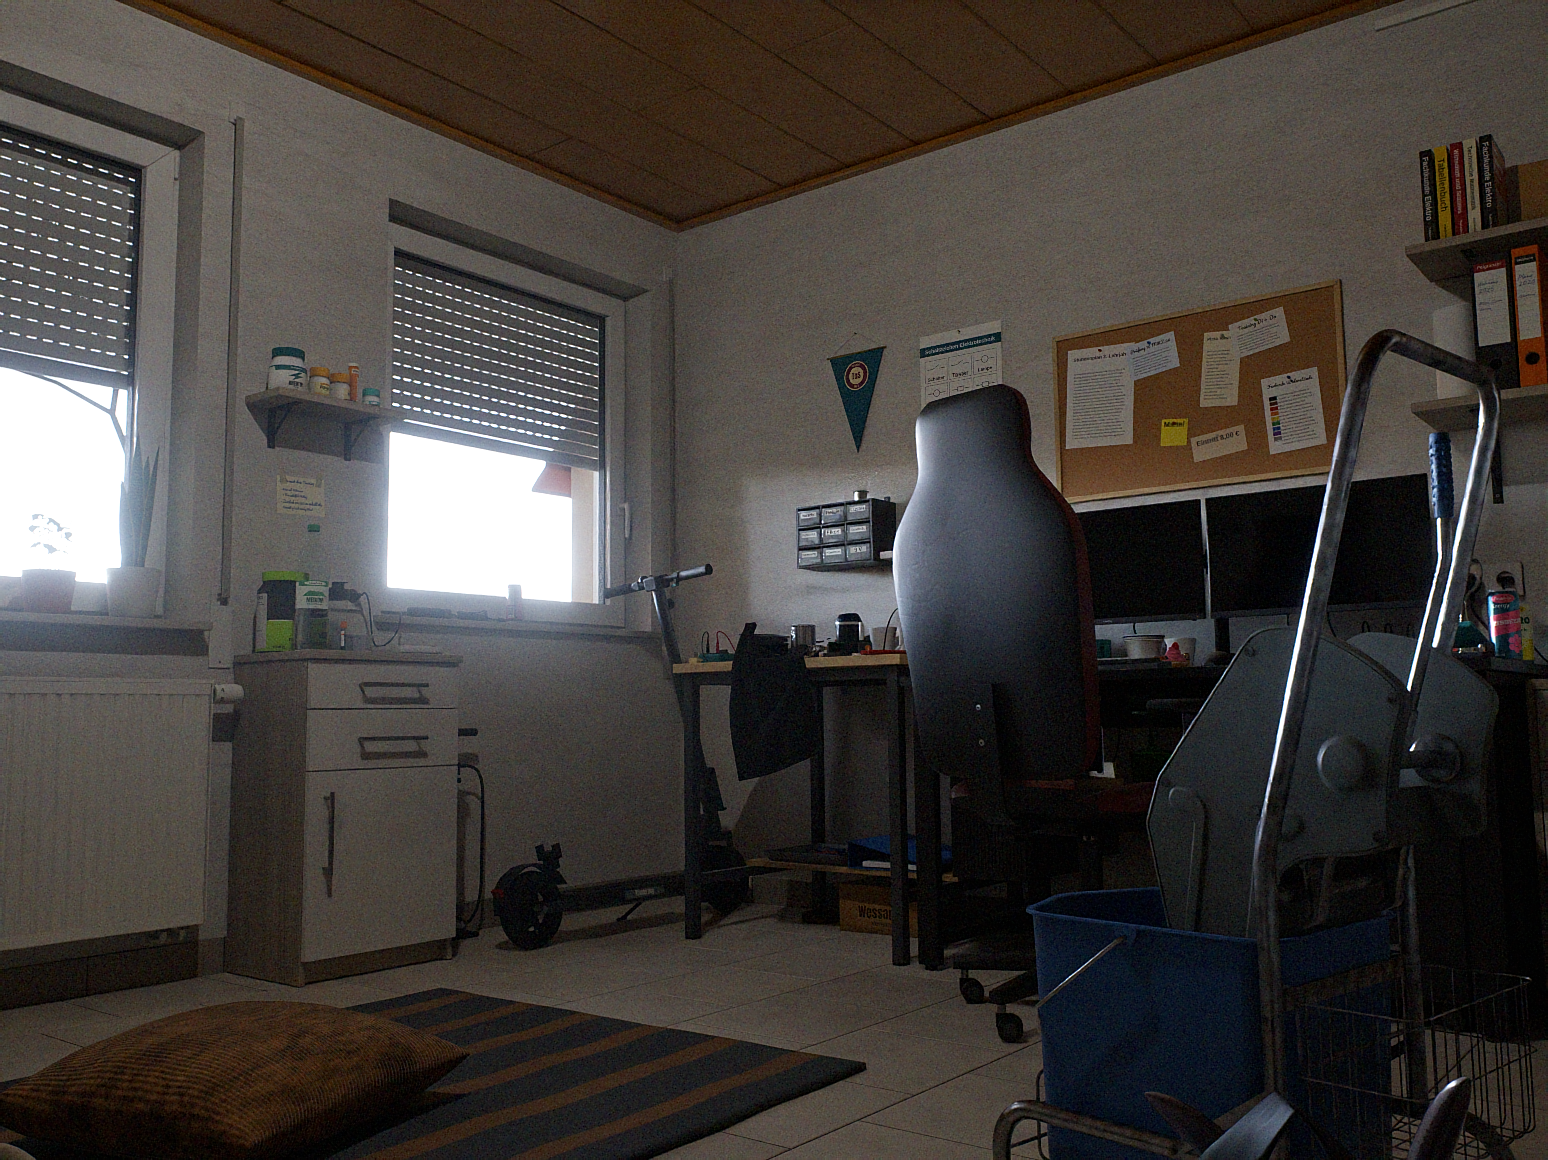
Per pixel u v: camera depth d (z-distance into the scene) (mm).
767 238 4723
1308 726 1330
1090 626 2496
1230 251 3663
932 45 3668
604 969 3365
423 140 4088
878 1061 2438
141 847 3122
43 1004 3023
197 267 3490
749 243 4775
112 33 3338
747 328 4751
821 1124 2066
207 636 3421
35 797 2943
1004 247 4113
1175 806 1435
